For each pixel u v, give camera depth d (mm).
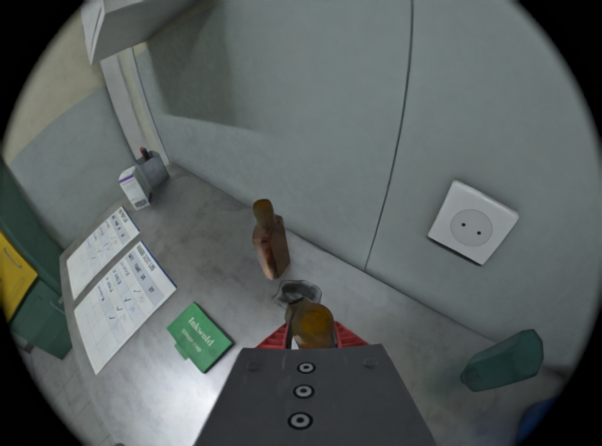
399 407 51
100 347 277
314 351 94
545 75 62
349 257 399
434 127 172
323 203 351
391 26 130
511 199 151
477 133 145
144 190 552
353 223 335
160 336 316
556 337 145
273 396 63
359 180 276
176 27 267
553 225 120
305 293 372
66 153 898
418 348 285
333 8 143
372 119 210
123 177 482
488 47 88
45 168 768
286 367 82
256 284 389
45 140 690
